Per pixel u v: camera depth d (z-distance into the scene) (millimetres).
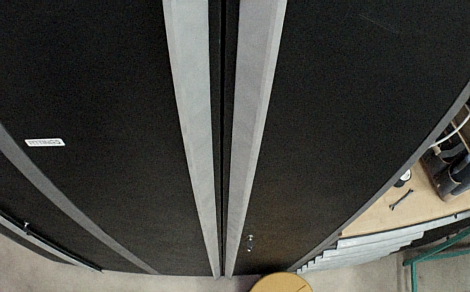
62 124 347
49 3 197
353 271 1649
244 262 1190
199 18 225
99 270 1456
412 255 1690
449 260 1630
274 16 211
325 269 1542
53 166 441
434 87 318
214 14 237
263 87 279
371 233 972
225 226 723
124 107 331
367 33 254
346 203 648
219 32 254
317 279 1625
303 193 572
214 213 611
